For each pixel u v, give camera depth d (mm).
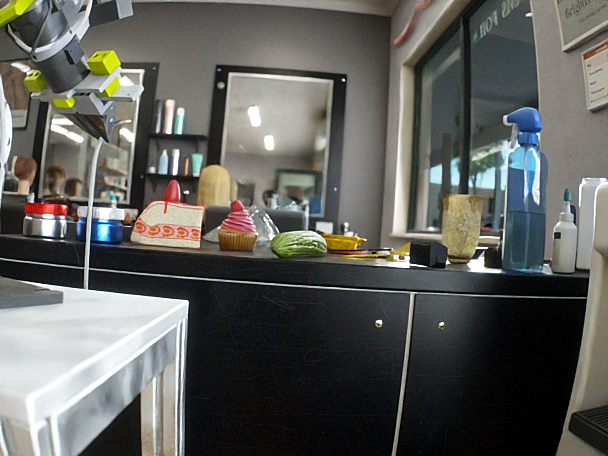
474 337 664
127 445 642
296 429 653
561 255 723
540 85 1437
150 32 3765
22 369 232
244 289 650
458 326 663
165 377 500
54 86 527
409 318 666
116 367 326
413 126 3408
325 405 654
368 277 663
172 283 646
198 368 647
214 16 3788
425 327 660
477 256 1183
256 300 651
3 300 371
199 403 647
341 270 662
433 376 661
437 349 661
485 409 664
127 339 341
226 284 649
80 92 531
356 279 663
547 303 669
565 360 670
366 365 657
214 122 3769
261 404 651
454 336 662
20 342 283
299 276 659
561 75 1295
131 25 3758
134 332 360
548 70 1376
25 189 3378
